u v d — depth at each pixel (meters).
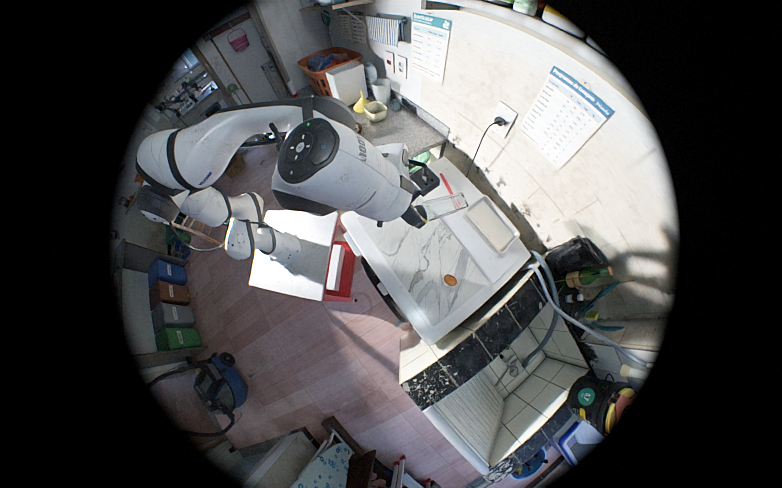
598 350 0.409
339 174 0.154
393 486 0.719
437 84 0.619
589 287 0.506
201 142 0.169
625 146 0.218
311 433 1.092
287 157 0.148
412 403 1.193
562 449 0.453
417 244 0.695
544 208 0.573
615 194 0.298
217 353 1.296
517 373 0.740
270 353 1.325
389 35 0.527
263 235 0.618
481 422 0.532
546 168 0.476
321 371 1.288
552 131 0.376
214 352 1.297
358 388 1.244
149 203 0.184
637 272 0.299
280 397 1.197
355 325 1.405
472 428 0.498
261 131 0.235
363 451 1.030
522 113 0.428
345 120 0.225
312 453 0.922
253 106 0.191
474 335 0.556
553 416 0.419
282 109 0.203
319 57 0.783
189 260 1.620
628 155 0.221
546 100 0.331
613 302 0.410
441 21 0.369
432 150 1.008
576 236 0.489
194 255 1.638
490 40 0.324
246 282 1.525
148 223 1.377
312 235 0.892
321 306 1.454
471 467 0.933
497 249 0.648
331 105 0.204
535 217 0.639
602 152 0.280
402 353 0.877
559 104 0.307
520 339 0.803
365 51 0.786
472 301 0.628
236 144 0.228
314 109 0.199
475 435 0.479
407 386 0.514
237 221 0.503
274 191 0.217
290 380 1.254
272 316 1.429
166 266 1.276
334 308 1.448
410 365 0.637
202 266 1.590
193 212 0.339
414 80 0.709
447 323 0.611
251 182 1.894
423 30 0.444
